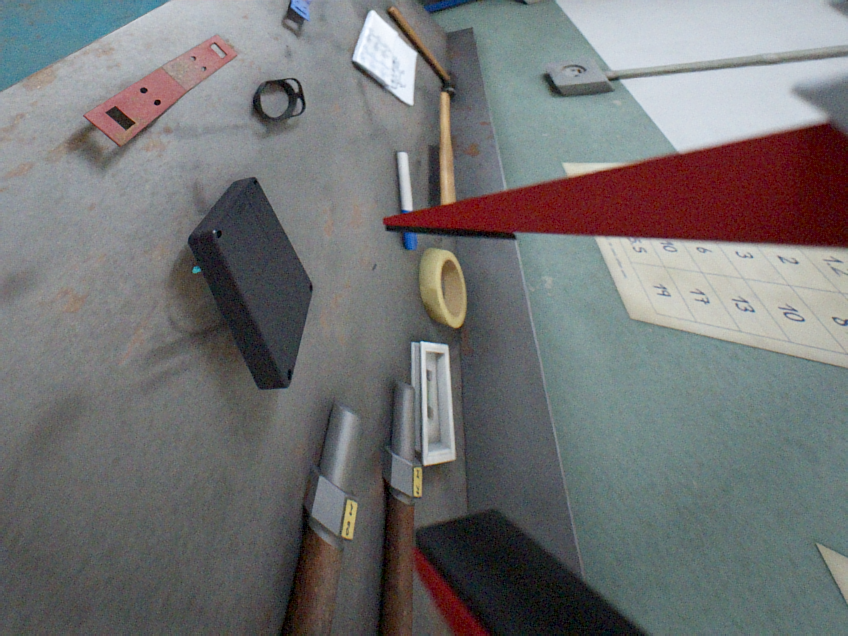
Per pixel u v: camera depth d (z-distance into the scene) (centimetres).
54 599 12.5
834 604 19.0
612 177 5.1
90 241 18.4
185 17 31.0
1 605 11.8
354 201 34.9
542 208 5.8
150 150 23.0
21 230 16.7
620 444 26.9
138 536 14.6
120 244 19.2
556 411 29.9
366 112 45.2
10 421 13.8
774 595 19.9
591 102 55.6
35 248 16.7
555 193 5.7
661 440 26.1
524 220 6.0
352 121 41.8
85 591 13.1
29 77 20.1
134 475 15.4
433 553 5.1
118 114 22.6
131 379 16.8
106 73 23.4
